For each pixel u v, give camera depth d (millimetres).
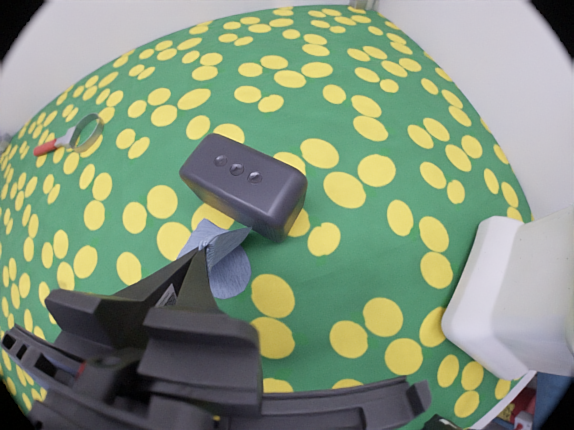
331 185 275
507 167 295
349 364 214
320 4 446
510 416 526
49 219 261
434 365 208
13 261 234
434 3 276
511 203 273
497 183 283
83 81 375
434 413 186
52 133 324
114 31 321
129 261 245
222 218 263
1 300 205
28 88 277
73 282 233
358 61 355
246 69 343
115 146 299
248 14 422
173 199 270
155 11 330
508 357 141
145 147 295
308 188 274
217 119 307
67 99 358
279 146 292
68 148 300
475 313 170
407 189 275
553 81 138
